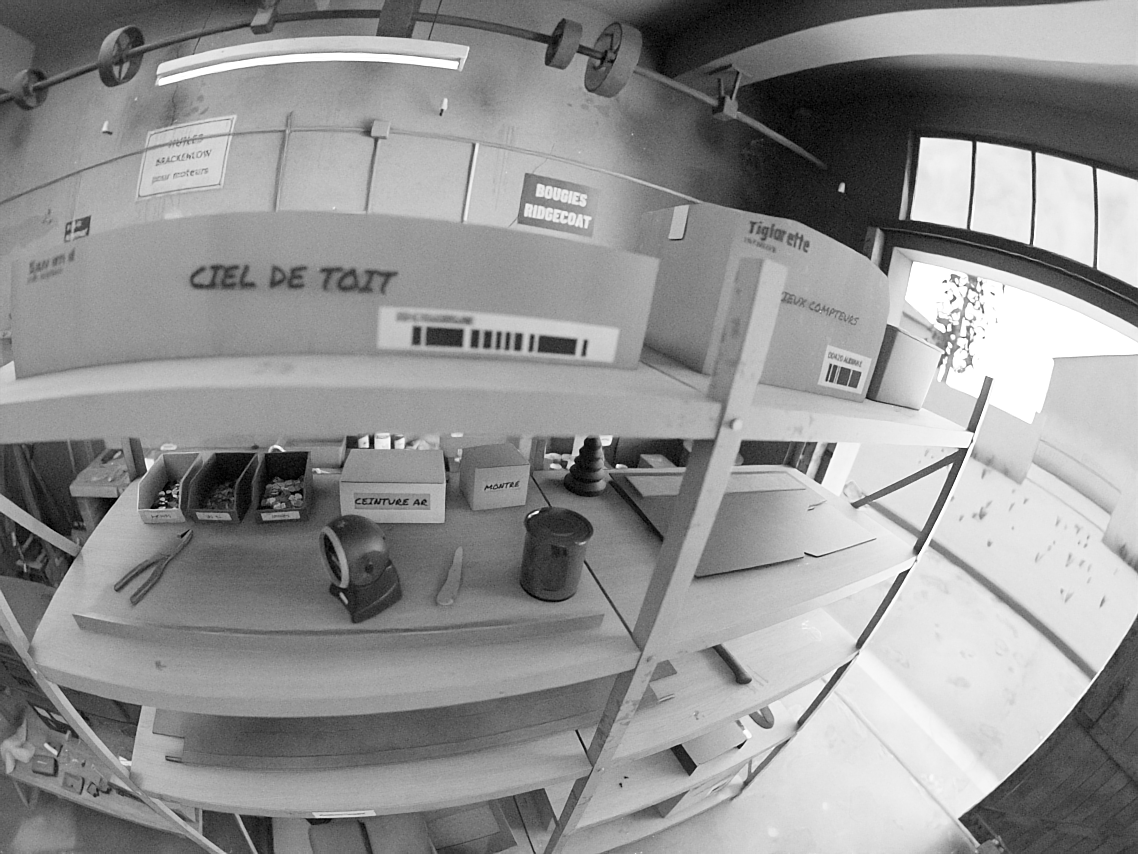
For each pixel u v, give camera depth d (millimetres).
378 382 318
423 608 599
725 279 550
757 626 713
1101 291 797
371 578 534
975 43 538
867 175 1972
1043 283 1133
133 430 231
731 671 1039
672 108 2149
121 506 576
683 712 904
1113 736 503
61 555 1371
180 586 483
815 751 1813
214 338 318
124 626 349
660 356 685
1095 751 569
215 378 271
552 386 386
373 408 313
